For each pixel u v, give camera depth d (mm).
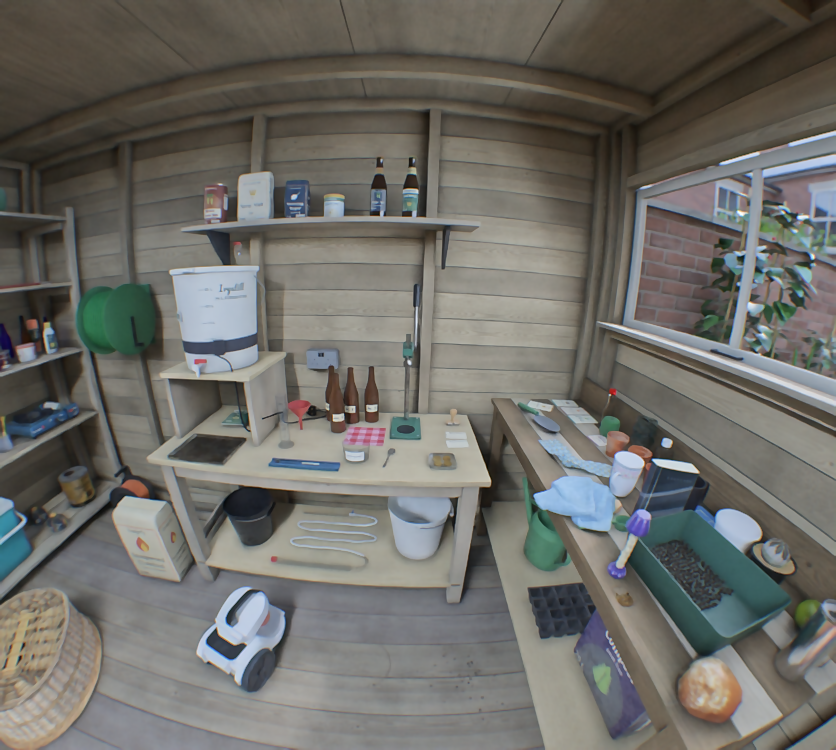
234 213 1333
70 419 1367
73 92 708
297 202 1174
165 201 1290
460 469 1139
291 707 820
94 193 1239
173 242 1356
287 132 1231
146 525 1119
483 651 1082
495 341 1547
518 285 1468
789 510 521
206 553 1254
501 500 1832
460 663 1034
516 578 1222
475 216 1372
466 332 1531
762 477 613
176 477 1104
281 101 1133
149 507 1172
